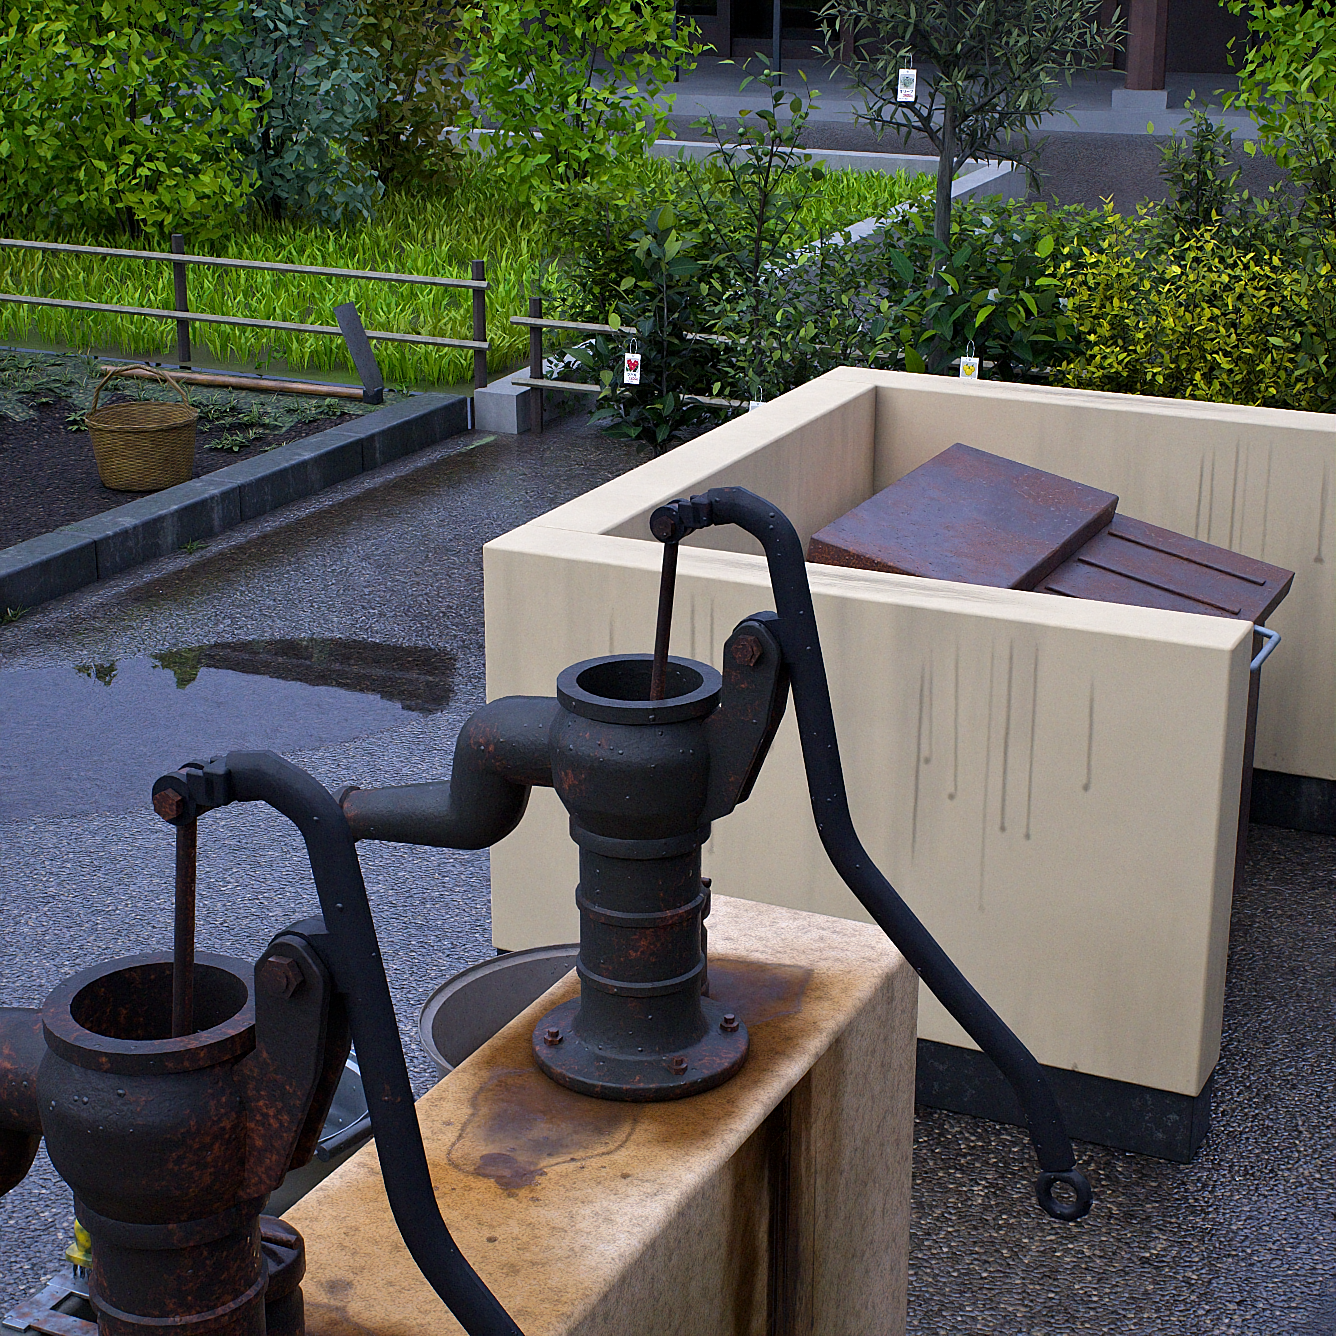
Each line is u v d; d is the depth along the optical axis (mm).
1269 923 4334
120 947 4232
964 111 6283
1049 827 3489
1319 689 4632
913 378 4886
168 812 1565
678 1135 2231
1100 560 4006
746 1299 2307
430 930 4300
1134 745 3398
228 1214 1647
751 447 4345
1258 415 4587
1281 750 4698
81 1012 1668
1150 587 3954
